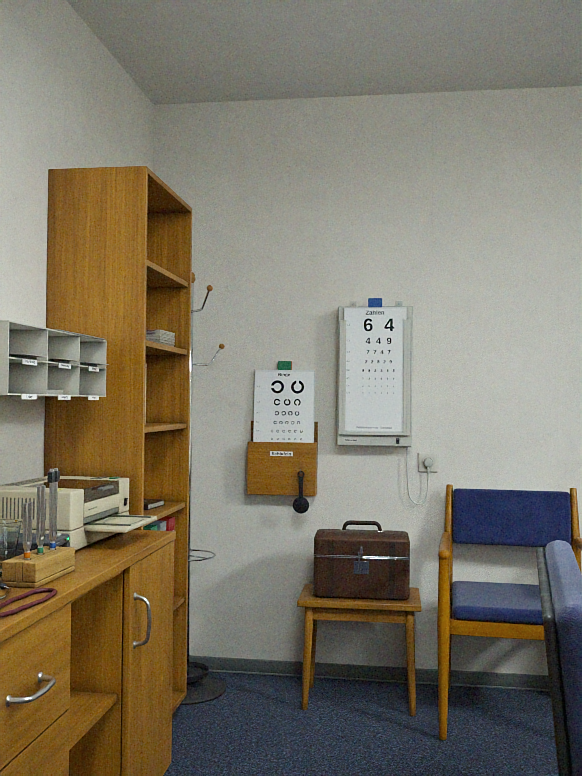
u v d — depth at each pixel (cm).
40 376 205.9
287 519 354.0
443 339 345.8
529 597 300.9
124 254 254.0
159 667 234.6
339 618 312.9
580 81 334.8
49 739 162.0
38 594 166.2
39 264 252.8
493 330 342.9
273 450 347.5
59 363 212.4
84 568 192.3
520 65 319.6
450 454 344.5
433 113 348.1
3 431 230.9
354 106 353.0
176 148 364.1
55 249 257.2
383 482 348.3
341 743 282.4
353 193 352.4
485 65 319.9
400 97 350.3
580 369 337.6
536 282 340.7
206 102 362.6
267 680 345.6
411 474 346.7
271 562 354.6
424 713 310.5
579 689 76.9
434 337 346.4
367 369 341.8
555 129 340.8
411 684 307.6
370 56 312.7
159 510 280.5
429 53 309.5
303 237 355.2
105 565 196.0
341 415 342.3
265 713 308.9
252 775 257.6
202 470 359.8
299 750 276.4
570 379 338.1
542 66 320.3
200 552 359.2
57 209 257.4
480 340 343.6
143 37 298.2
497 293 342.9
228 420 358.5
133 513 252.0
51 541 186.8
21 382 206.6
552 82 336.1
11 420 235.5
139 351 252.7
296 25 287.5
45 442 256.6
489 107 344.8
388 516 347.8
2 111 228.8
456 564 343.3
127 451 252.7
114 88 316.7
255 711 310.8
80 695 206.9
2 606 154.4
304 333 354.4
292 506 353.7
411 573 345.9
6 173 231.4
